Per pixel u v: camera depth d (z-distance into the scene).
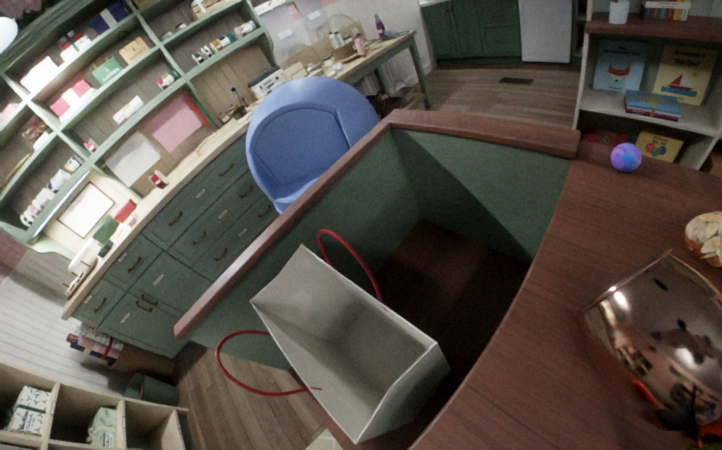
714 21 0.315
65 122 0.853
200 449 0.947
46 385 0.565
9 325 0.688
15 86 0.613
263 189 0.679
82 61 0.855
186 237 1.237
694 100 0.532
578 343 0.140
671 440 0.065
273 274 0.423
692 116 0.526
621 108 0.742
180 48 1.275
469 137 0.357
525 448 0.113
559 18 1.572
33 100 0.717
